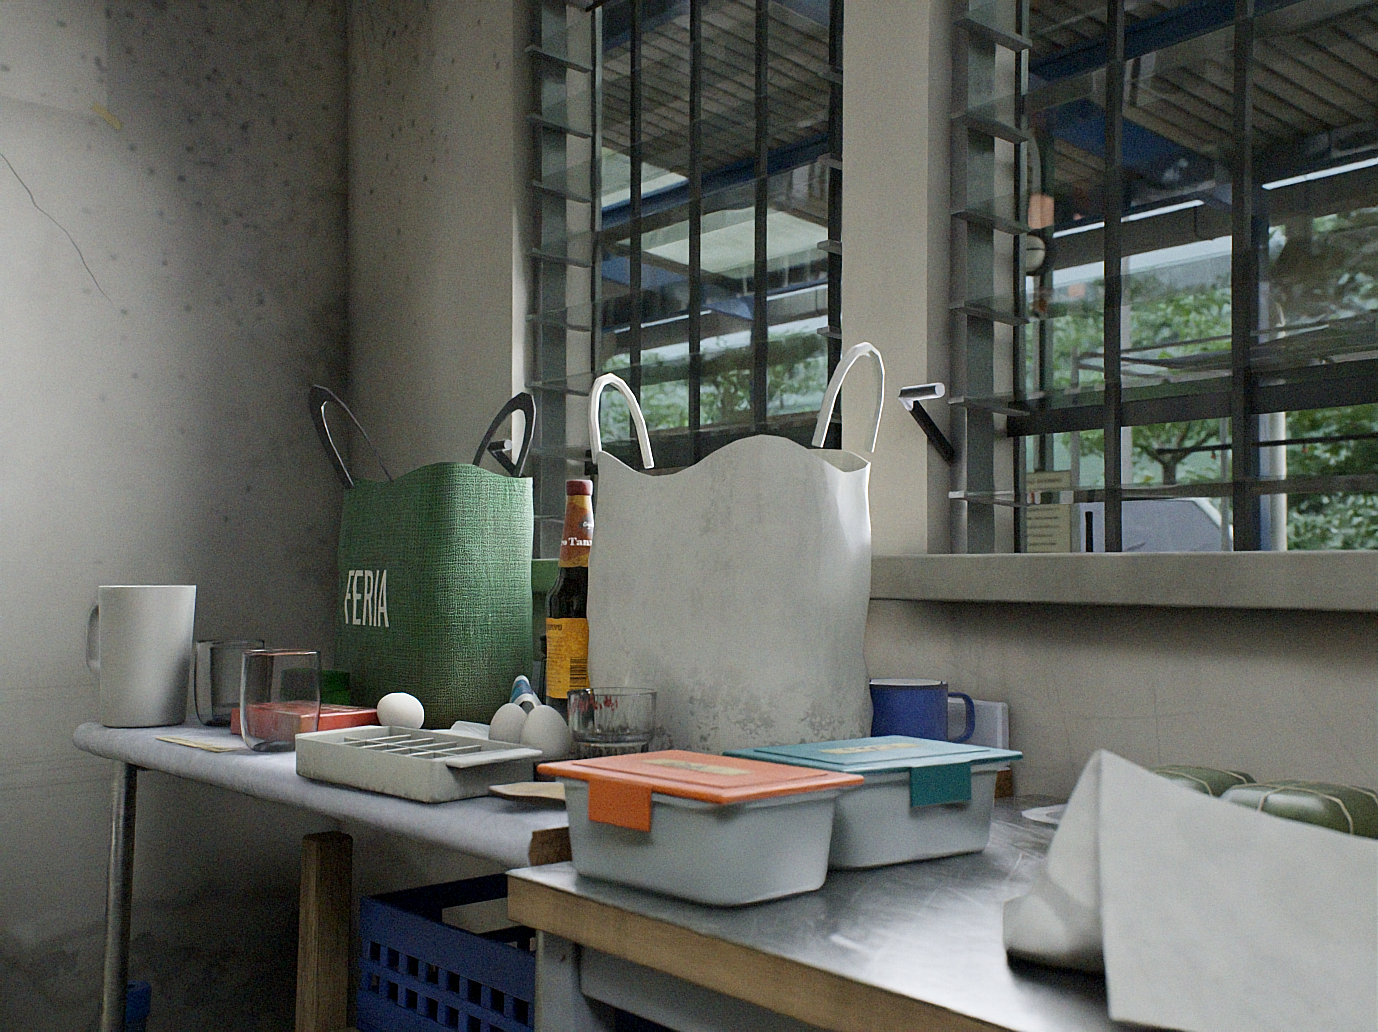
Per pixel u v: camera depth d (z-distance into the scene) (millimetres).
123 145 2280
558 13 2143
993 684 1407
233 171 2387
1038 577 1309
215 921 2329
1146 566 1226
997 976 741
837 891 929
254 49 2419
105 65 2270
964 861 1030
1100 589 1260
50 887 2180
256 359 2398
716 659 1255
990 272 1519
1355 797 1017
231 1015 2343
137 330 2280
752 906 885
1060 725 1347
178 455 2312
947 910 881
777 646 1242
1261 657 1201
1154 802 738
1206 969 682
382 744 1293
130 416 2269
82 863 2208
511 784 1136
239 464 2373
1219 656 1229
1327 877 722
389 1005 1458
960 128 1508
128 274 2276
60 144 2223
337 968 1511
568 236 2167
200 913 2315
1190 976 678
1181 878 716
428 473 1698
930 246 1493
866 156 1561
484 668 1690
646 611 1314
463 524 1682
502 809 1120
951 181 1515
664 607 1300
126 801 1797
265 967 2379
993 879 972
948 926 842
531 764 1209
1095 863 743
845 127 1586
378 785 1210
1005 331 1567
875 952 782
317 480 2457
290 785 1339
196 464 2330
